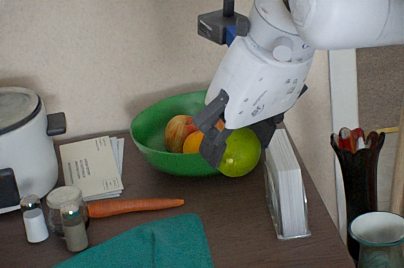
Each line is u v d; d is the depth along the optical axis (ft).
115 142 5.696
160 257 4.331
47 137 5.061
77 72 5.731
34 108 4.959
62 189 4.709
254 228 4.556
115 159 5.468
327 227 4.481
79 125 5.904
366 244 4.289
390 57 12.749
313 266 4.187
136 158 5.472
